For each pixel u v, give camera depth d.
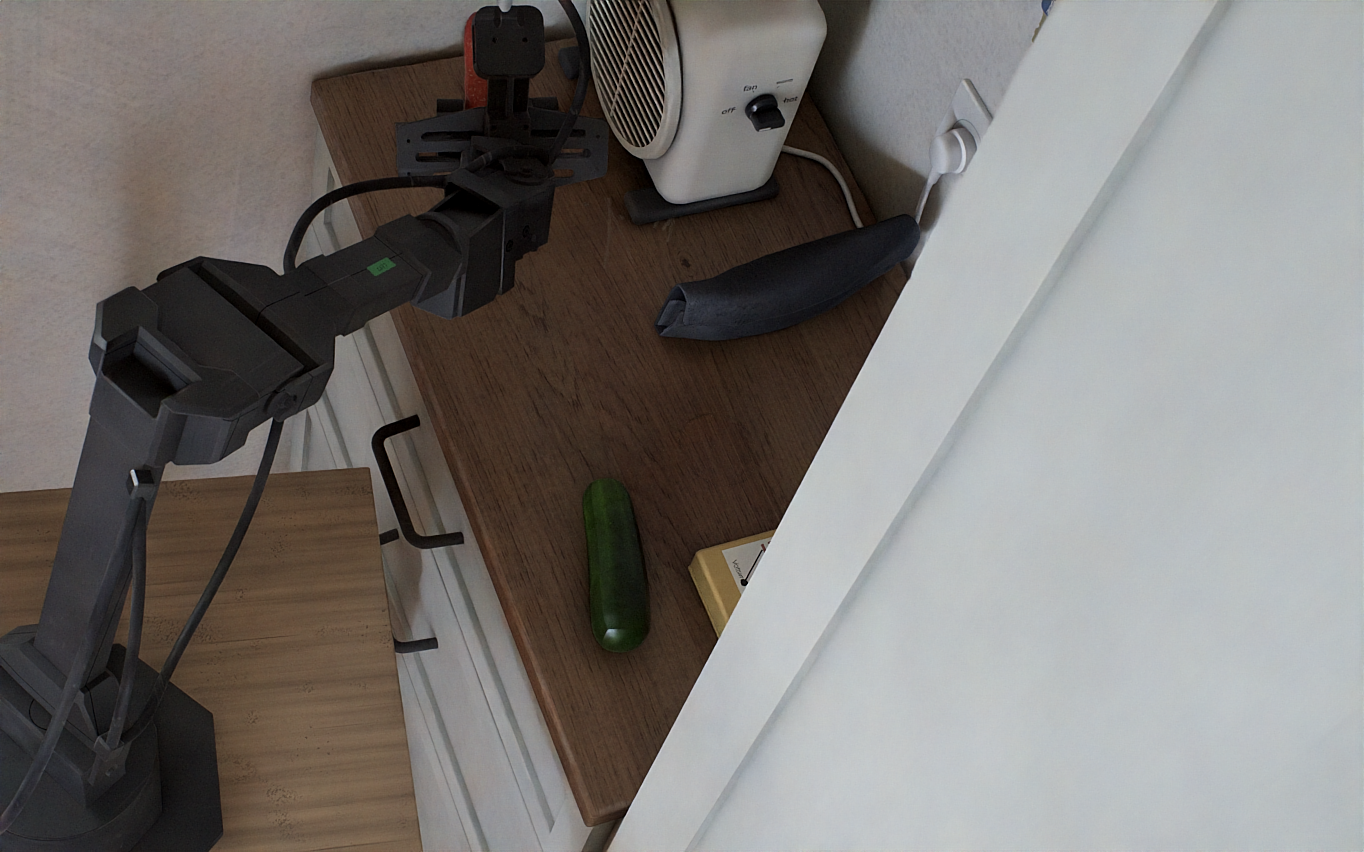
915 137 1.694
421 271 1.154
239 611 1.386
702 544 1.540
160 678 1.177
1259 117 0.601
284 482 1.448
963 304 0.778
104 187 1.751
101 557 1.060
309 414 2.097
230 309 1.032
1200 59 0.621
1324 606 0.624
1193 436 0.669
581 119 1.366
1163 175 0.652
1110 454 0.718
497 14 1.298
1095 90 0.665
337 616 1.400
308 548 1.424
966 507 0.827
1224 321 0.639
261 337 1.026
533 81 1.761
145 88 1.660
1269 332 0.620
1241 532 0.656
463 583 1.658
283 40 1.676
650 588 1.510
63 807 1.204
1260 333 0.624
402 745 1.358
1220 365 0.646
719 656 1.116
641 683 1.465
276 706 1.354
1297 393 0.614
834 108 1.819
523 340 1.609
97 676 1.144
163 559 1.395
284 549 1.419
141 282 1.894
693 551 1.535
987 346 0.768
